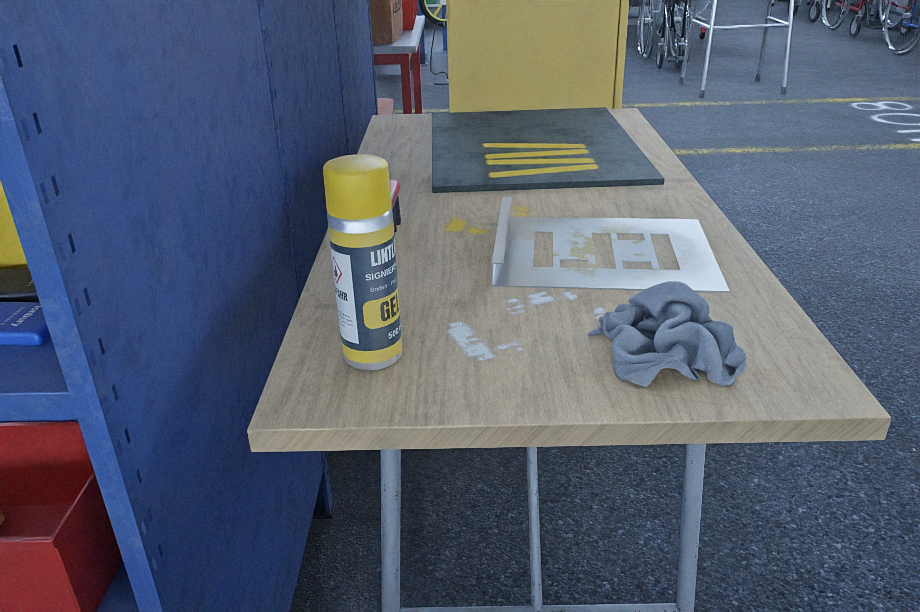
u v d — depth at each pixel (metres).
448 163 1.417
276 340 1.305
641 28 6.505
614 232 1.139
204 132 0.969
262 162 1.241
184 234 0.893
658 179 1.314
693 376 0.781
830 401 0.756
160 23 0.836
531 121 1.661
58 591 0.873
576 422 0.737
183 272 0.887
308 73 1.622
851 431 0.739
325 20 1.836
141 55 0.785
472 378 0.808
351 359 0.823
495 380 0.804
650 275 1.009
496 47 1.802
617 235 1.132
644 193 1.285
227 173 1.058
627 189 1.304
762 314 0.913
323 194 1.762
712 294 0.961
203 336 0.949
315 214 1.664
